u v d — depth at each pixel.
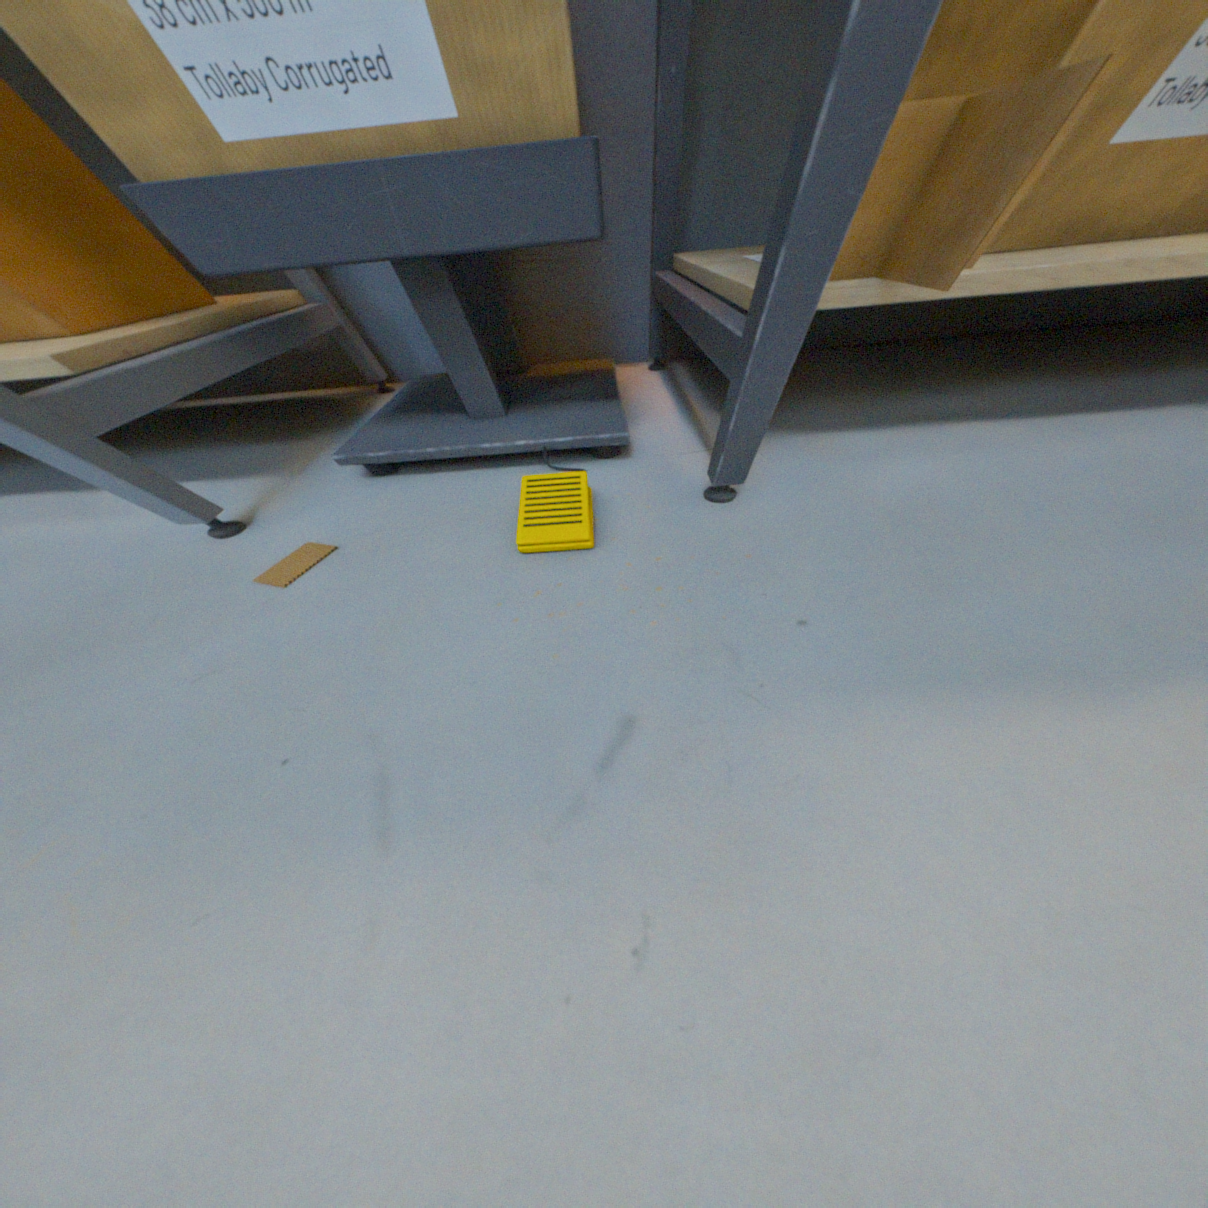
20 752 0.246
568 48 0.221
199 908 0.181
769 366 0.250
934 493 0.380
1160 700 0.219
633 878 0.177
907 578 0.301
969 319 0.733
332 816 0.206
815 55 0.149
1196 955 0.148
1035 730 0.212
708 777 0.206
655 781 0.207
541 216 0.285
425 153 0.252
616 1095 0.134
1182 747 0.201
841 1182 0.119
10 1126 0.138
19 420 0.269
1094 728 0.210
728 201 0.554
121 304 0.410
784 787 0.200
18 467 0.606
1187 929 0.153
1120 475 0.380
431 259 0.332
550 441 0.438
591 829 0.193
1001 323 0.743
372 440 0.470
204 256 0.297
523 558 0.352
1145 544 0.309
